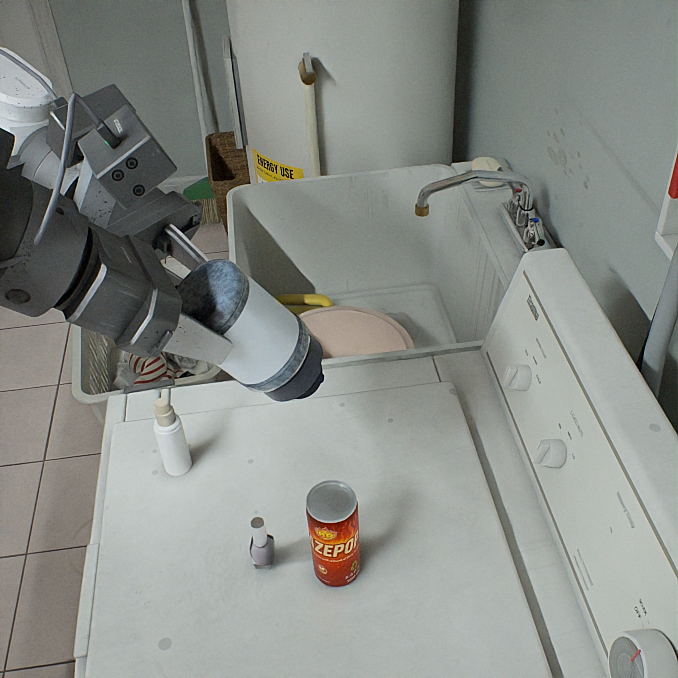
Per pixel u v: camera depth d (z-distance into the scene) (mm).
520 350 1086
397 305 1867
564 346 979
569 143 1394
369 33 1615
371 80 1678
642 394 895
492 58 1780
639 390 900
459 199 1660
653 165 1103
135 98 3044
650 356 969
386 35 1627
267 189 1720
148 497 1006
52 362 2625
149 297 586
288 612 879
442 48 1738
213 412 1110
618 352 948
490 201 1623
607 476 866
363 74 1667
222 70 3017
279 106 1756
